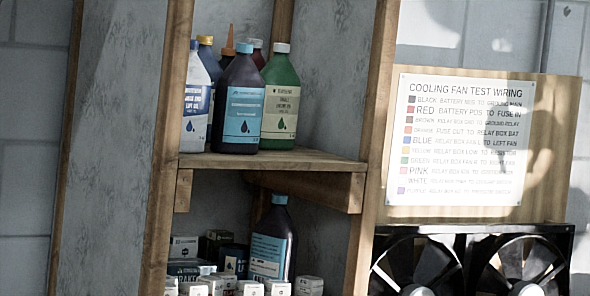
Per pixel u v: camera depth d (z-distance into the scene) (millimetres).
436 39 4198
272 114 3619
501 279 4123
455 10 4220
